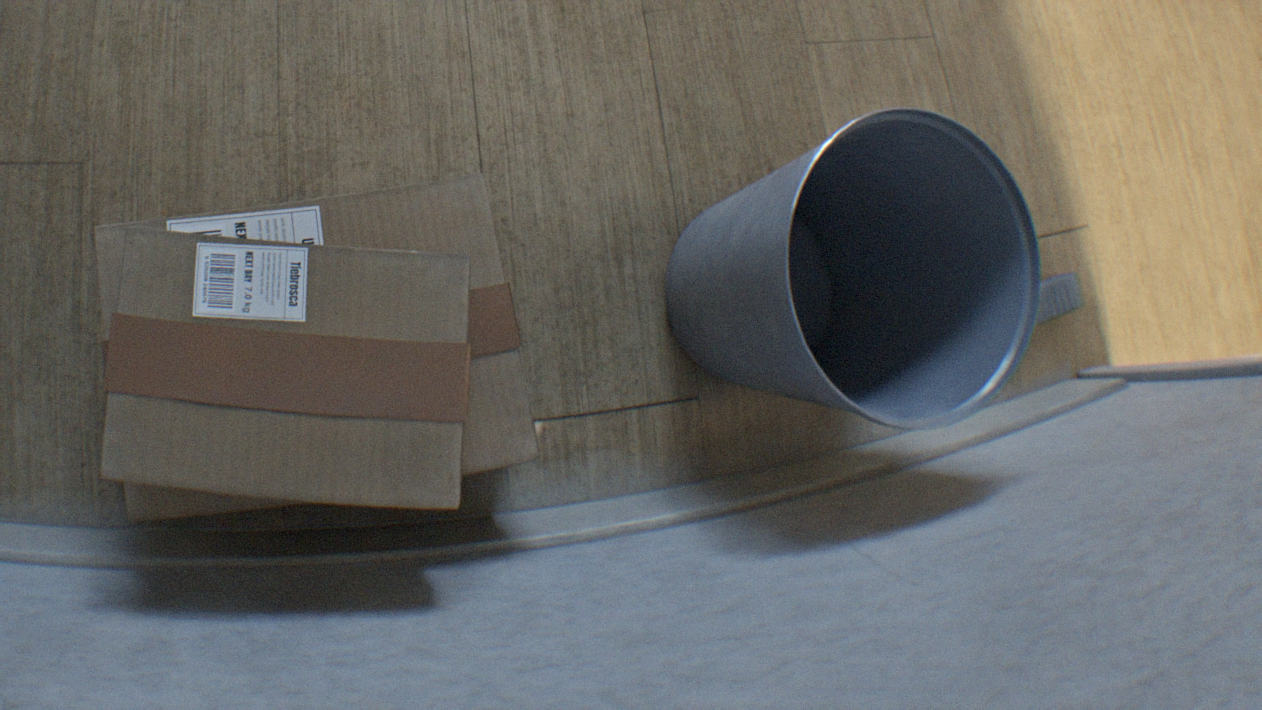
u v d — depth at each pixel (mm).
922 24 858
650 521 558
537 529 568
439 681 326
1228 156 835
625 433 666
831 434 675
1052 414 603
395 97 770
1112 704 171
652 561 481
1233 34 919
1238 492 289
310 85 766
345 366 453
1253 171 830
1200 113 856
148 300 458
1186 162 824
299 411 441
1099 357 716
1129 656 195
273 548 551
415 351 460
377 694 314
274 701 306
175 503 487
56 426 622
